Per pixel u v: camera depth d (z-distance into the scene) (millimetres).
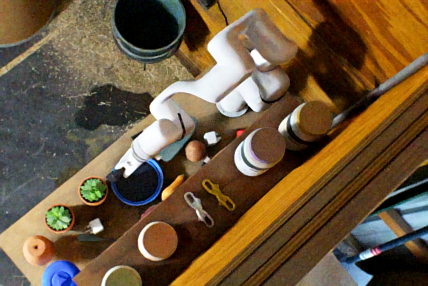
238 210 1599
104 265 1520
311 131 1472
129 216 2058
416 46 1512
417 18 1438
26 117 2934
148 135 1666
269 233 958
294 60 2086
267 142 1450
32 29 2950
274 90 1793
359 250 2997
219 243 1381
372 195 996
